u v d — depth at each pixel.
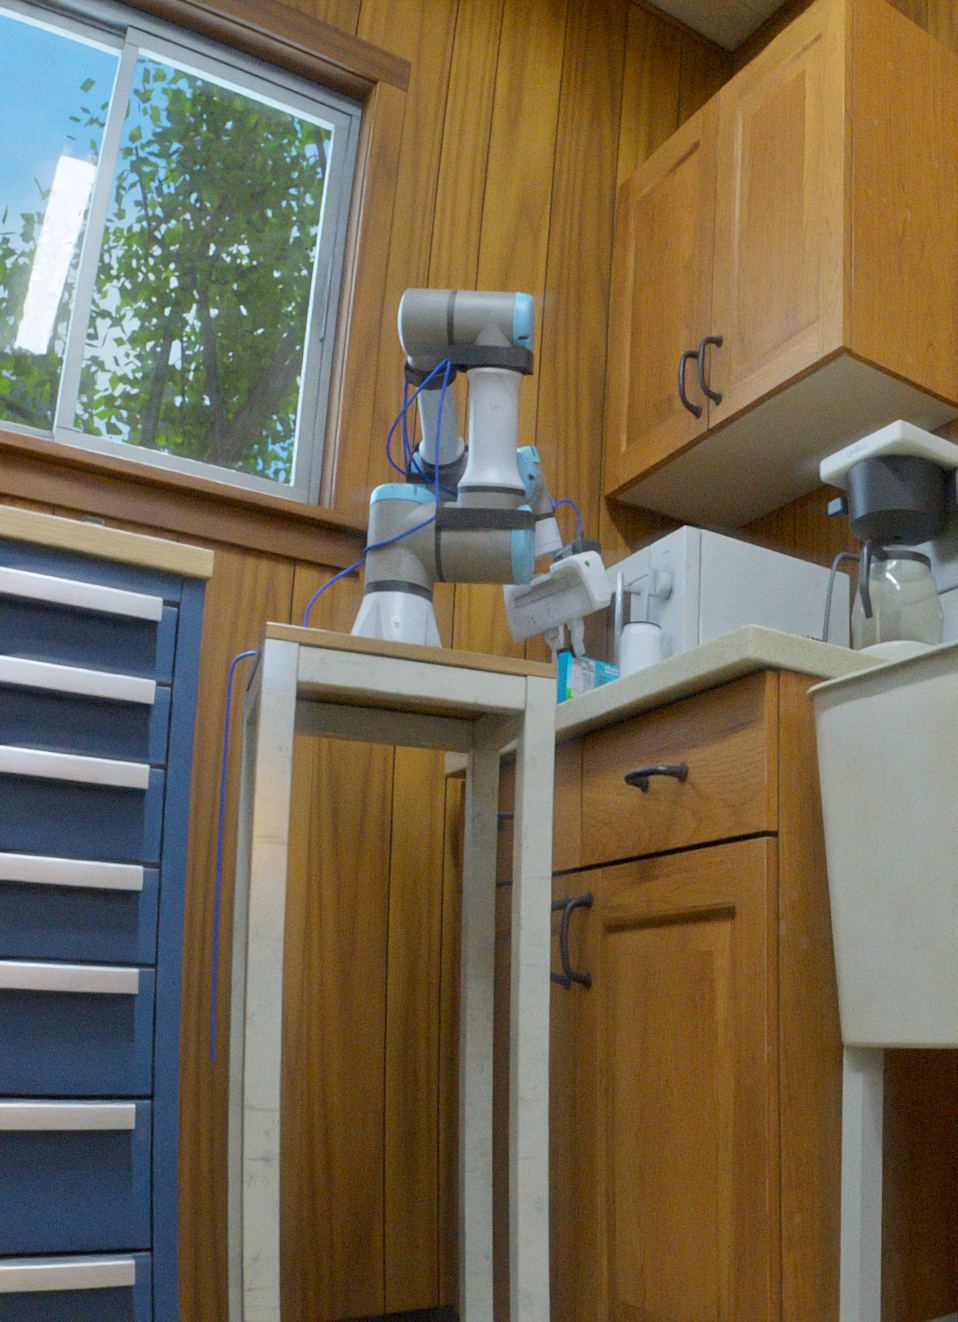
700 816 1.475
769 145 2.059
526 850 1.416
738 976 1.391
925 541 1.794
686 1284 1.422
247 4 1.887
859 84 1.941
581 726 1.673
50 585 1.198
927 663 1.222
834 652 1.476
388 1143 1.929
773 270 2.009
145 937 1.271
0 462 1.559
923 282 2.007
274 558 1.887
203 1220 1.690
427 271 2.140
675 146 2.303
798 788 1.418
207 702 1.785
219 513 1.811
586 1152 1.613
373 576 1.454
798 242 1.964
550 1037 1.720
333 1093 1.870
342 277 2.065
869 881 1.274
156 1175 1.247
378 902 1.966
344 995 1.904
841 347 1.857
